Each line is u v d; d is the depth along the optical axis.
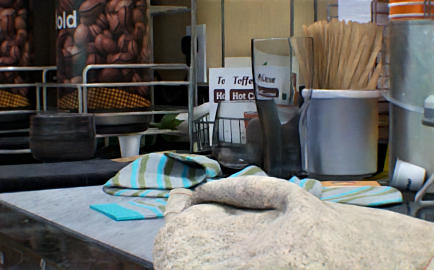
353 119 1.025
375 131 1.047
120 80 1.312
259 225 0.478
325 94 1.026
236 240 0.474
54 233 0.678
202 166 0.960
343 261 0.434
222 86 1.288
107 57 1.302
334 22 1.055
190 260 0.471
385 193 0.827
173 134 1.410
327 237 0.442
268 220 0.479
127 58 1.315
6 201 0.834
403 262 0.455
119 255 0.594
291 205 0.459
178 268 0.471
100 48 1.299
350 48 1.018
